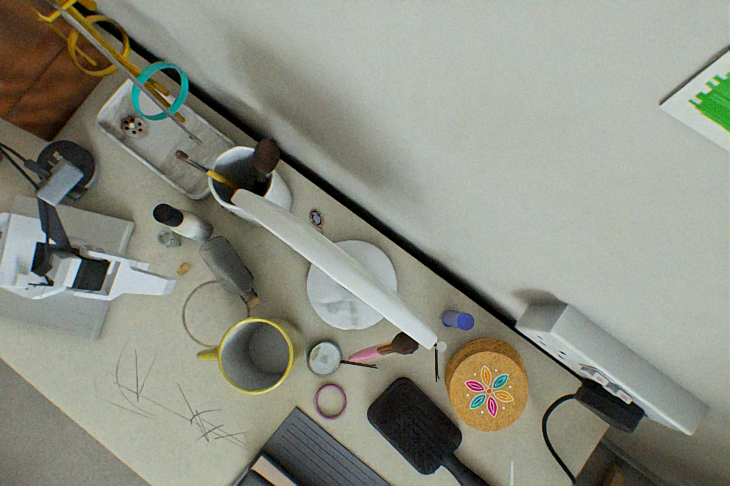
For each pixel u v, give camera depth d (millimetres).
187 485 493
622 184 162
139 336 515
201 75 491
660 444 638
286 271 528
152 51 562
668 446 607
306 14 207
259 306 522
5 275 307
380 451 501
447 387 480
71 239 371
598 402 364
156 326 517
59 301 504
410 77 195
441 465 492
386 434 489
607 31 110
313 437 499
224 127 552
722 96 103
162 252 529
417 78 192
